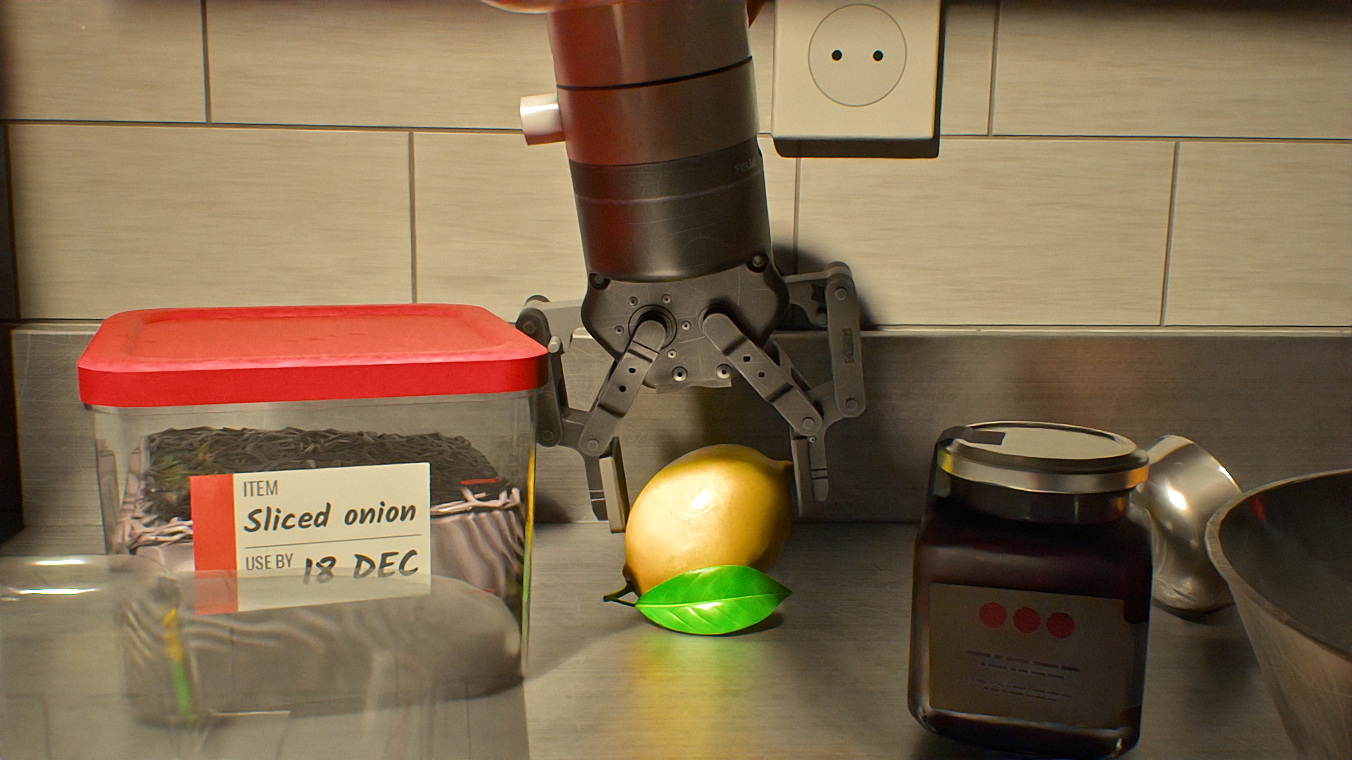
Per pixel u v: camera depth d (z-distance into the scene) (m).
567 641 0.531
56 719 0.454
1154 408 0.704
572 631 0.542
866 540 0.673
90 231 0.685
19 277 0.687
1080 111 0.705
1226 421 0.708
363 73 0.680
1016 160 0.707
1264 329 0.732
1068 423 0.703
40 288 0.688
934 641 0.428
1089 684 0.415
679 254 0.498
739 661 0.513
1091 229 0.716
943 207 0.709
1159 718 0.468
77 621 0.547
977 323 0.721
